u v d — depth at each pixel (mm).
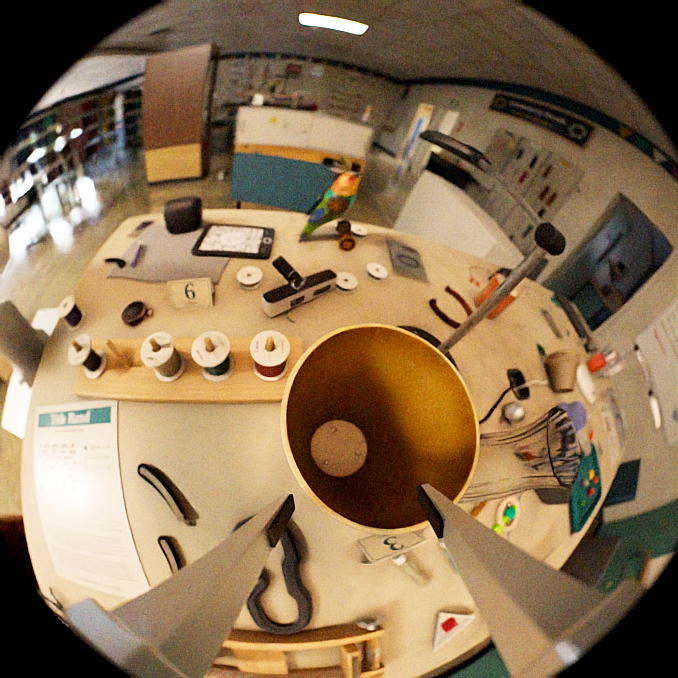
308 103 5028
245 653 80
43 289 756
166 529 157
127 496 157
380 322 401
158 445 206
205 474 210
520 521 255
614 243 1372
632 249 1465
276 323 343
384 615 155
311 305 380
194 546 159
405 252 550
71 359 153
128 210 1460
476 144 2667
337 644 106
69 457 136
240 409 263
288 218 513
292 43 2181
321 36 1738
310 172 643
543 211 1816
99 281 281
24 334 152
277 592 155
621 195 774
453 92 2608
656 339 709
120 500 149
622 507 690
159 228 390
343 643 108
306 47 2482
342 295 411
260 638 100
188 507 182
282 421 121
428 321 439
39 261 811
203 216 448
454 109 2804
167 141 1386
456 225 1092
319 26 1262
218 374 249
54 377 171
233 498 206
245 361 277
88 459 152
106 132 1241
